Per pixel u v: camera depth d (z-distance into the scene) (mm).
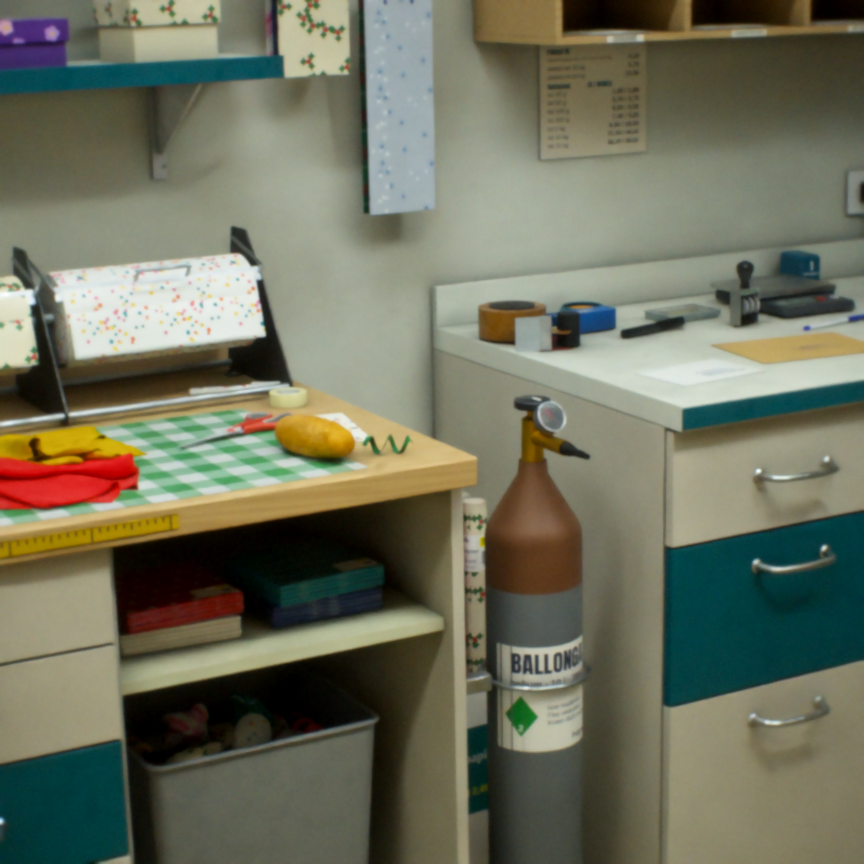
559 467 2984
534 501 2692
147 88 2961
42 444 2572
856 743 3005
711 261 3521
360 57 3062
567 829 2801
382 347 3253
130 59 2752
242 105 3042
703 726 2845
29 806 2328
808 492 2848
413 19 3068
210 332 2823
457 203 3265
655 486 2758
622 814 2959
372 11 3031
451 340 3235
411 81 3090
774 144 3560
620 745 2937
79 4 2882
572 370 2916
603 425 2857
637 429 2779
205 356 3079
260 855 2652
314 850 2694
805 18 3213
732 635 2835
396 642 2758
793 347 3034
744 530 2804
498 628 2734
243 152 3059
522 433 2703
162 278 2812
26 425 2689
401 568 2711
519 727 2749
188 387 2952
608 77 3352
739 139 3519
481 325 3142
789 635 2889
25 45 2670
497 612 2729
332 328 3201
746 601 2834
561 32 2993
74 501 2322
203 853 2606
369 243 3201
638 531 2813
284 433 2518
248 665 2483
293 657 2512
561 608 2711
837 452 2859
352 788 2697
